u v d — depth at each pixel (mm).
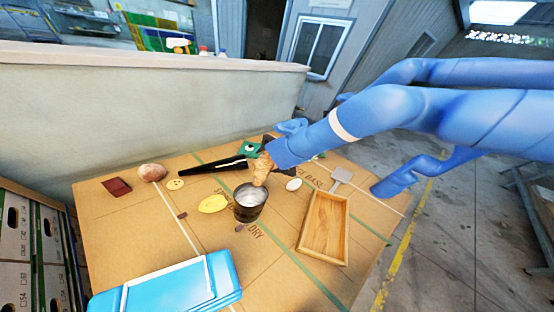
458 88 4327
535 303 1155
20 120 443
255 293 422
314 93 2700
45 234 470
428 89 192
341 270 499
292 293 435
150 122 660
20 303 318
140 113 613
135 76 523
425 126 199
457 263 1303
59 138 522
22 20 5520
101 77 477
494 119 129
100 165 664
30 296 340
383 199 781
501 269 1322
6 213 407
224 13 3206
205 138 910
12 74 383
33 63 383
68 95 463
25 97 419
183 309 272
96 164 652
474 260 1350
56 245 480
